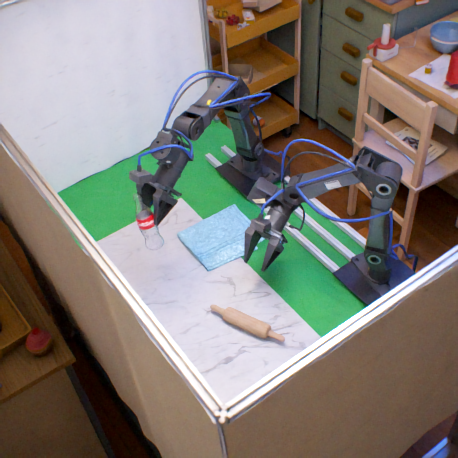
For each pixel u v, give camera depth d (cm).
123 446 231.7
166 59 218.1
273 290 187.1
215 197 216.1
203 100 174.9
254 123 336.4
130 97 218.4
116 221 211.3
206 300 186.1
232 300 185.5
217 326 179.6
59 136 210.0
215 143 236.0
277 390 86.7
